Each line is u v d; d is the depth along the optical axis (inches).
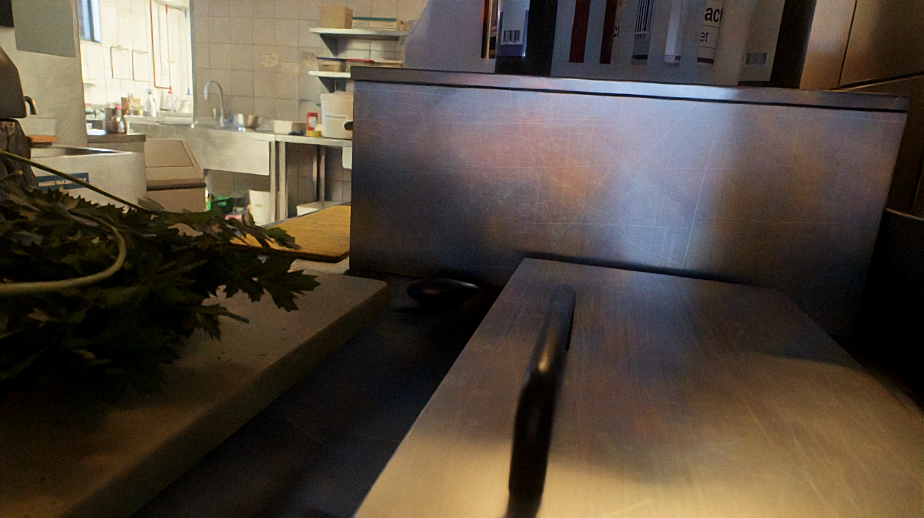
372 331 15.16
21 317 9.21
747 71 24.15
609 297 14.89
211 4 182.70
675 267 18.22
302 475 9.01
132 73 248.80
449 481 6.87
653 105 17.37
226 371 10.57
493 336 11.61
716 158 17.26
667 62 20.00
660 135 17.50
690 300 15.15
